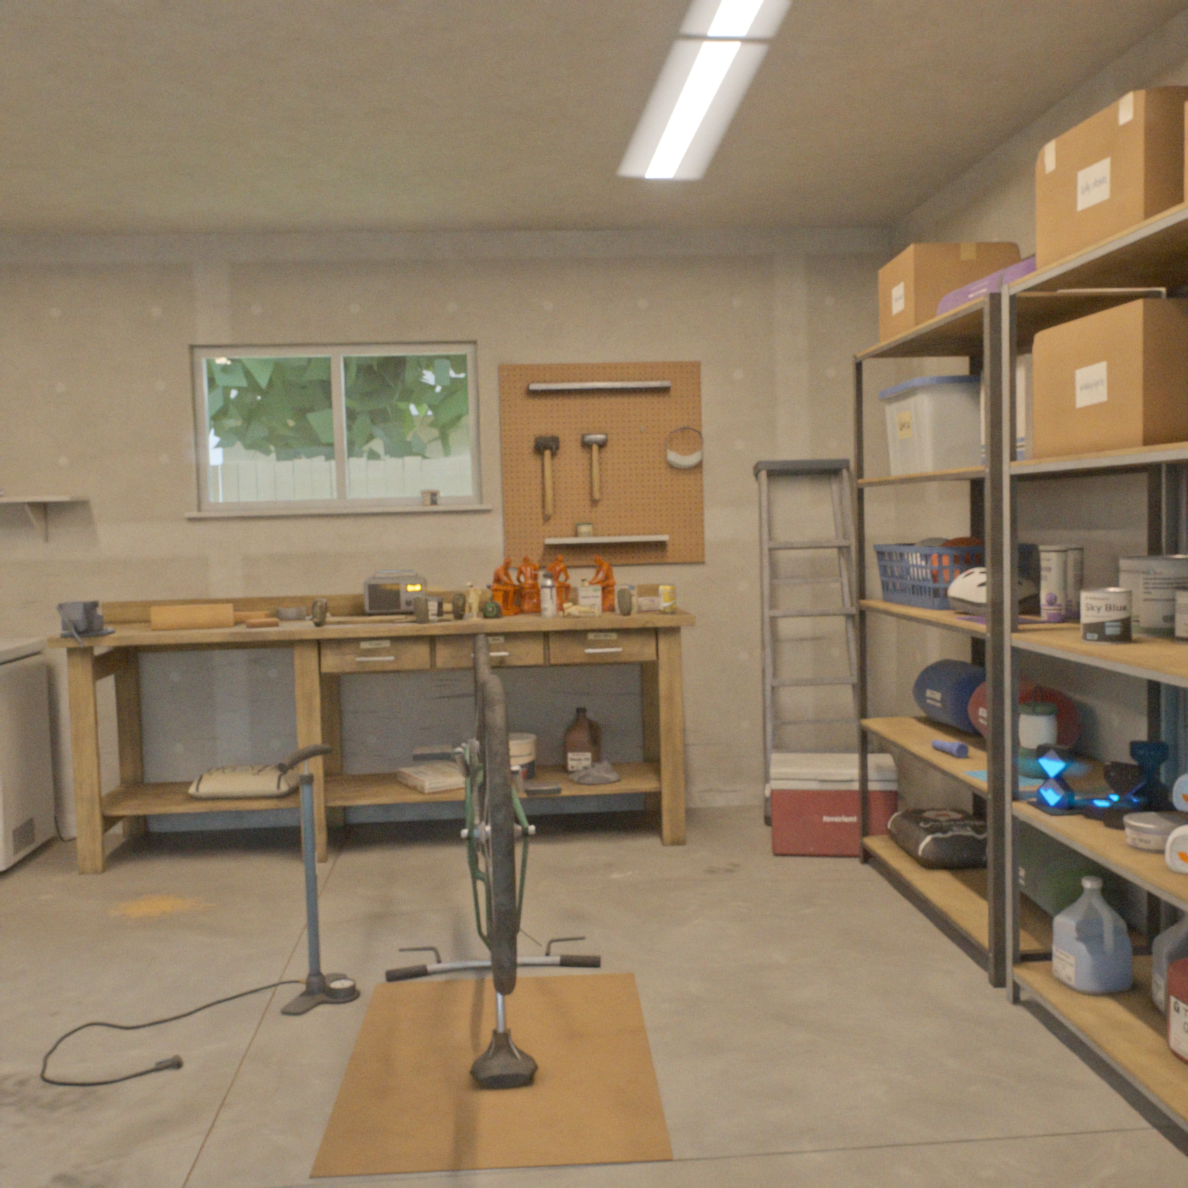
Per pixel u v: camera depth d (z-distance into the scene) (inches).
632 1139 98.47
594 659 183.50
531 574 196.42
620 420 204.53
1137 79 127.94
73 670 177.75
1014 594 121.79
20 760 184.36
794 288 206.25
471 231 201.63
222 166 161.68
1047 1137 97.24
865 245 206.70
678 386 204.90
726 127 151.37
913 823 163.84
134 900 166.51
